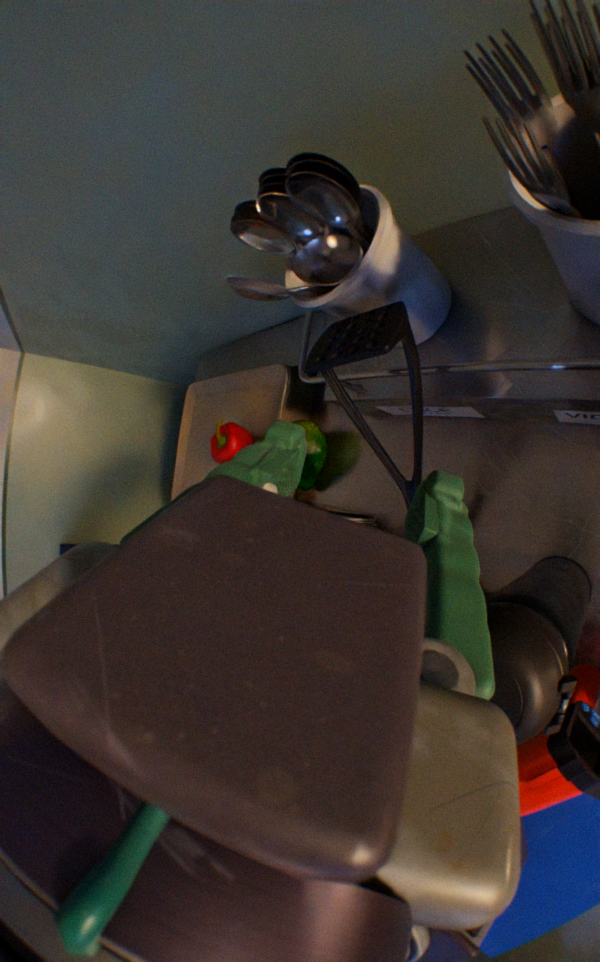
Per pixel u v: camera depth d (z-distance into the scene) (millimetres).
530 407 246
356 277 210
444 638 68
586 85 64
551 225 112
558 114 101
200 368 969
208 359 932
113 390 1383
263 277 481
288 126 202
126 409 1434
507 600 147
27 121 170
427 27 101
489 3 75
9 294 561
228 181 276
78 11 88
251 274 475
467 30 95
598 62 56
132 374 1425
